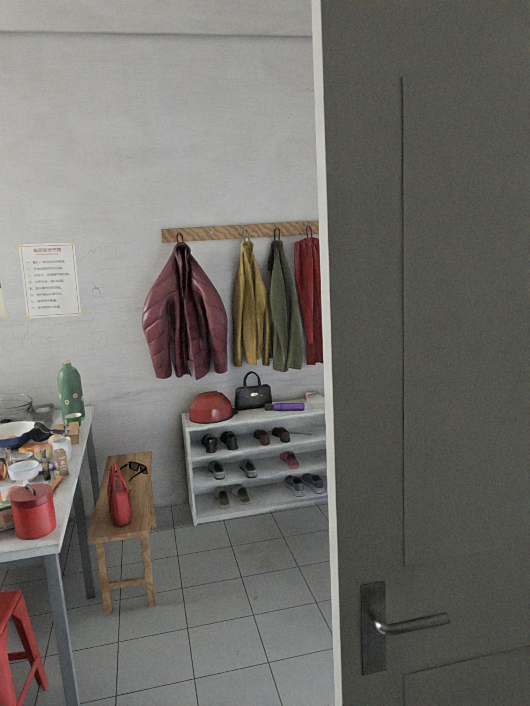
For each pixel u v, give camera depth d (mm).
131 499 2762
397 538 957
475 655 1047
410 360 893
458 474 956
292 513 3450
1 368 3238
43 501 1862
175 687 2164
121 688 2174
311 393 3658
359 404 892
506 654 1059
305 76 3298
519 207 883
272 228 3410
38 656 2163
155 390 3464
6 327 3201
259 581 2794
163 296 3158
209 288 3198
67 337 3286
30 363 3268
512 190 875
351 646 980
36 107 3018
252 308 3338
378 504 936
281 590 2714
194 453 3357
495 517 991
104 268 3257
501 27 823
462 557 996
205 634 2443
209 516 3383
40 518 1862
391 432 914
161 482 3589
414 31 796
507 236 889
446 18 803
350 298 853
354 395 887
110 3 2648
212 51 3159
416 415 915
